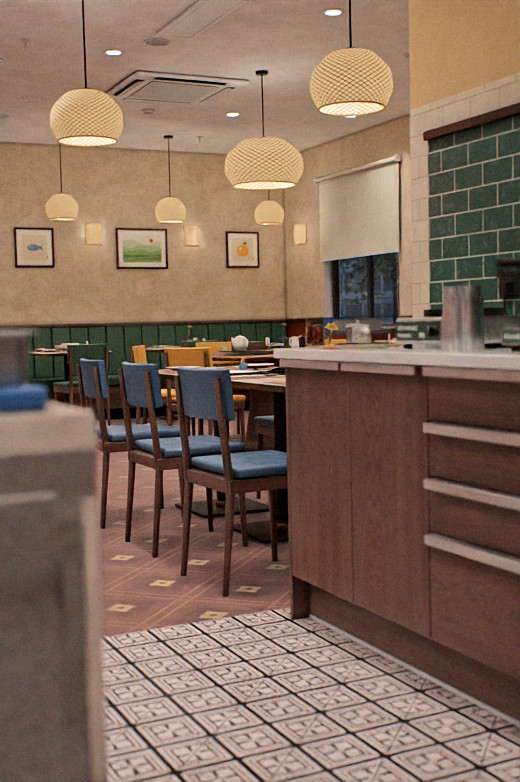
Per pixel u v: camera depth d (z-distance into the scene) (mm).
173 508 5554
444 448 2606
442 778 2222
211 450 4464
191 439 4701
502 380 2334
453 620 2607
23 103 8914
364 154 10513
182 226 11636
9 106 9021
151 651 3132
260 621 3419
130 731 2519
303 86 8518
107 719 2599
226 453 3714
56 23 6588
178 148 11381
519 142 3156
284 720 2565
